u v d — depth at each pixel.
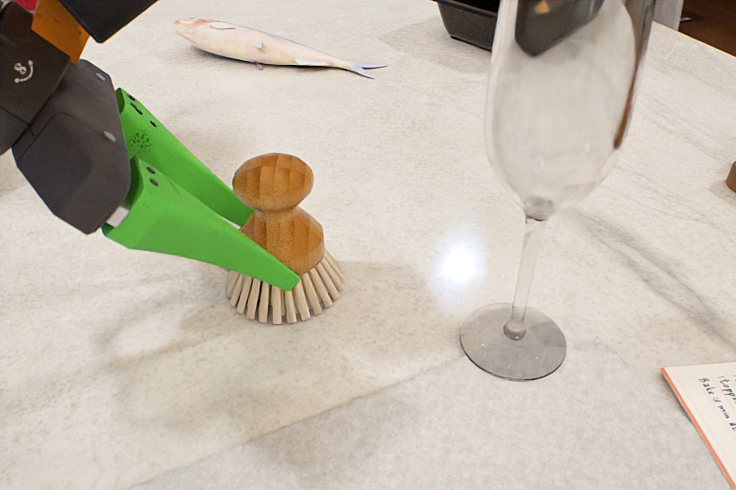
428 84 0.625
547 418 0.301
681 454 0.284
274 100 0.598
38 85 0.247
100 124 0.263
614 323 0.357
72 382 0.326
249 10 0.824
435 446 0.290
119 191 0.239
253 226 0.349
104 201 0.239
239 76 0.646
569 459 0.283
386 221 0.439
